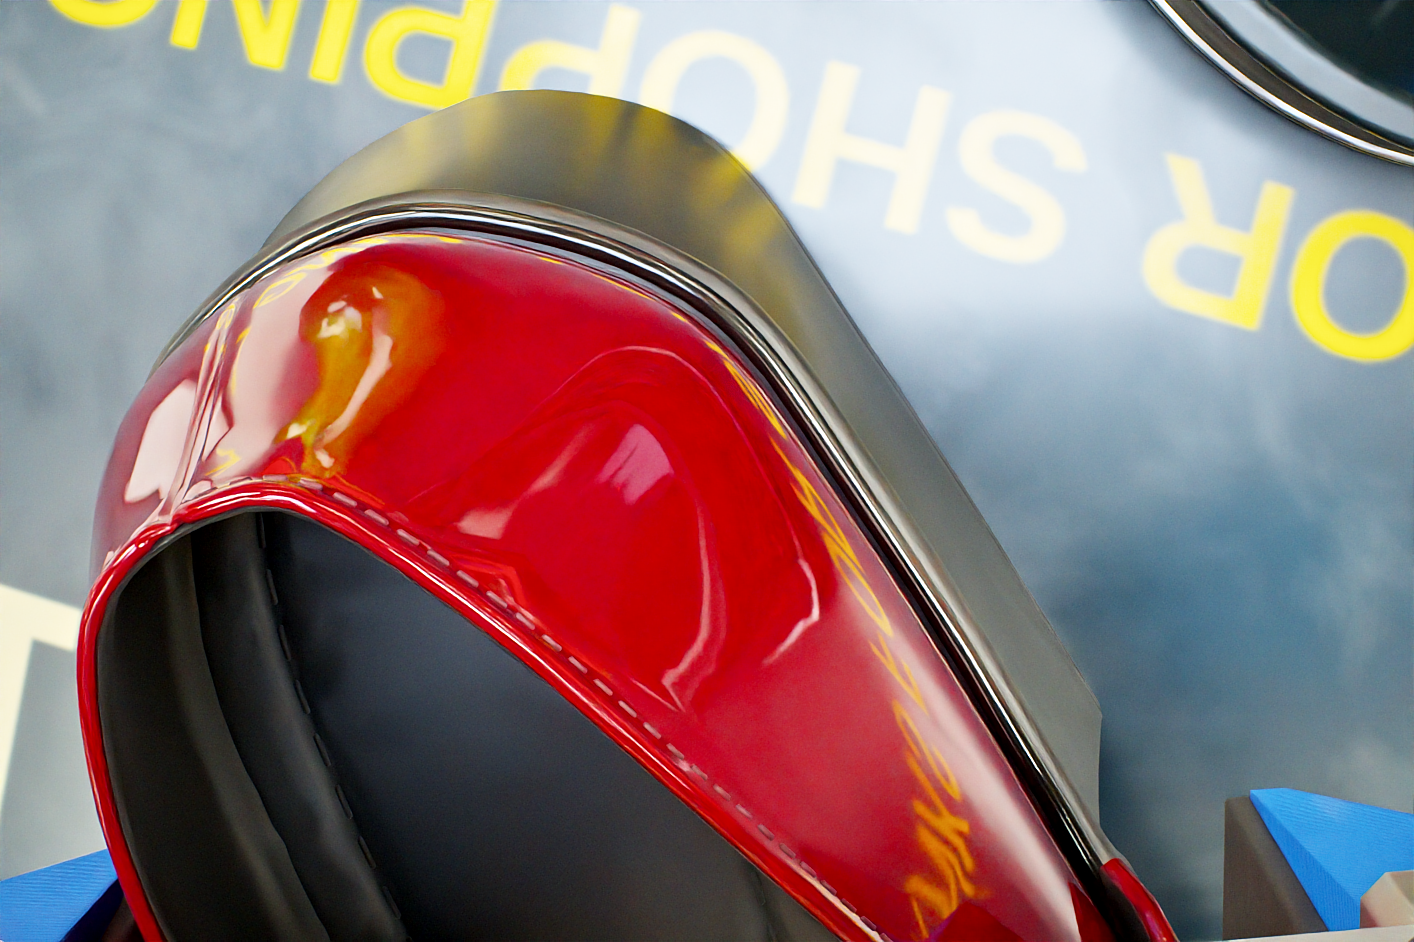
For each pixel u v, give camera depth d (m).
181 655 0.196
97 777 0.144
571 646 0.147
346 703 0.197
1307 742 0.247
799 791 0.158
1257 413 0.243
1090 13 0.241
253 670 0.196
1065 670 0.237
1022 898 0.176
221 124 0.251
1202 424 0.244
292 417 0.150
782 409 0.193
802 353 0.202
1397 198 0.239
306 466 0.143
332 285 0.169
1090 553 0.247
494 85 0.247
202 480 0.145
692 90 0.245
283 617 0.196
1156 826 0.249
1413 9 0.192
